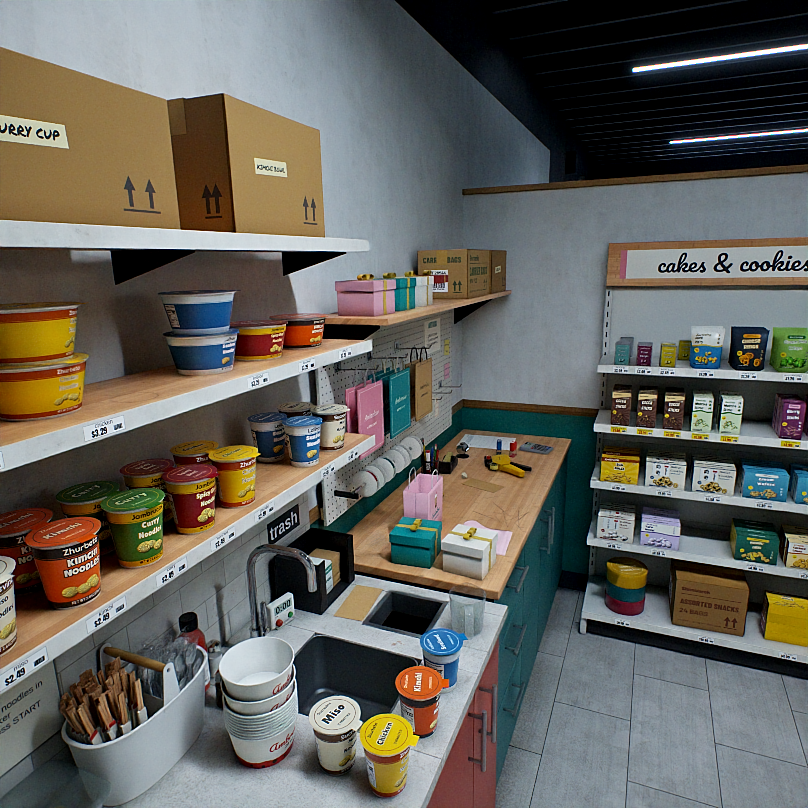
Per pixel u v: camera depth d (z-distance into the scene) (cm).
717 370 248.2
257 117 111.4
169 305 110.7
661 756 221.9
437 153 270.8
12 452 70.8
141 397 96.0
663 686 257.9
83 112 78.4
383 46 212.6
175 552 100.8
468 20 297.0
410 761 113.2
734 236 266.5
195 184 108.5
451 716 124.2
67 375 83.7
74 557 82.7
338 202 191.4
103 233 80.2
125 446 119.9
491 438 316.6
